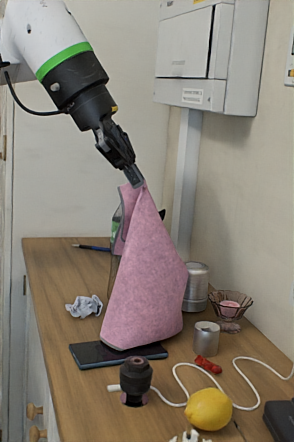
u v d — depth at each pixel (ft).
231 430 2.345
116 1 4.694
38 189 4.873
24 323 5.135
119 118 4.948
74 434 2.231
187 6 3.755
